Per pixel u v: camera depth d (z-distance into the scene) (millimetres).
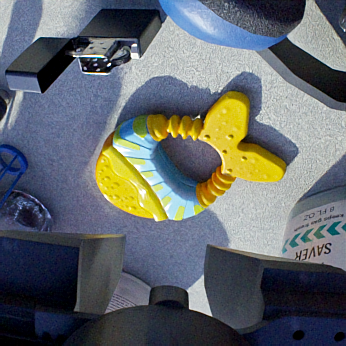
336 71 280
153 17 292
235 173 353
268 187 370
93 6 309
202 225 418
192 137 340
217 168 361
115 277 205
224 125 330
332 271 149
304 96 311
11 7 325
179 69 324
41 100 376
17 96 380
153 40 315
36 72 261
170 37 310
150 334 112
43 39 287
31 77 262
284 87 311
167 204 376
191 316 122
